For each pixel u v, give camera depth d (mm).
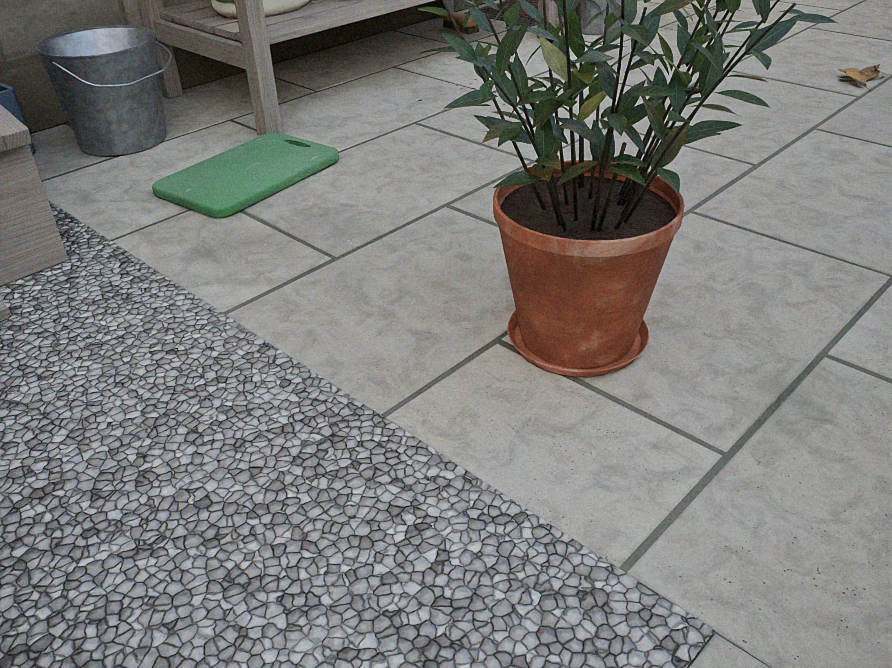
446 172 1907
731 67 865
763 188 1788
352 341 1343
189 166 1905
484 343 1328
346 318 1401
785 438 1122
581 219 1168
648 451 1107
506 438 1137
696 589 919
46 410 1214
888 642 857
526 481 1067
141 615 909
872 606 894
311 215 1735
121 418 1194
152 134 2066
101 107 1954
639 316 1223
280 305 1443
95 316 1426
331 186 1857
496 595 918
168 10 2287
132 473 1097
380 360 1297
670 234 1117
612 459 1096
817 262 1514
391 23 2981
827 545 966
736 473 1069
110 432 1168
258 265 1562
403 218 1712
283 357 1309
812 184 1798
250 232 1677
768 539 976
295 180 1863
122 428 1175
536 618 892
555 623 886
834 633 868
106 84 1923
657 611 895
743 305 1400
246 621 899
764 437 1125
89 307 1451
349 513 1027
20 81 2129
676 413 1170
